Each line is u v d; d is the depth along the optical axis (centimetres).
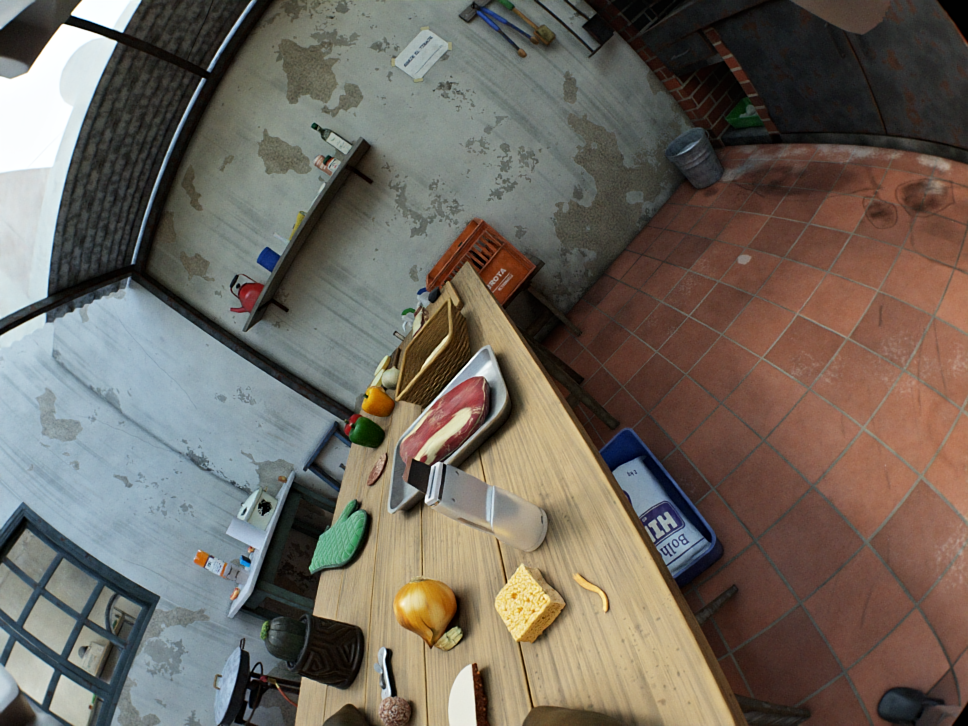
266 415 216.2
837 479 52.9
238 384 203.7
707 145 132.5
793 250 89.9
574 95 145.8
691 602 67.9
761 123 117.5
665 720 13.7
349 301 188.0
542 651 24.3
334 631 44.0
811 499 56.6
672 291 137.2
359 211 166.4
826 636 36.6
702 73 128.1
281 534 194.0
